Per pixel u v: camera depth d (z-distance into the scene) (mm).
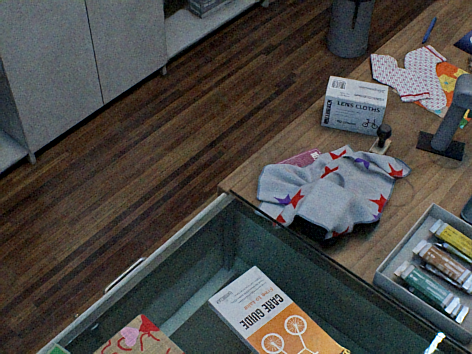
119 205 2464
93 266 2276
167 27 3092
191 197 2496
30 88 2344
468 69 1557
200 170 2590
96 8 2394
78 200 2477
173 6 3214
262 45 3147
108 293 1076
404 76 1522
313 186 1171
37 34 2233
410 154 1358
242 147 2679
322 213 1128
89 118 2785
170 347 999
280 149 1361
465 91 1214
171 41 3017
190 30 3077
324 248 1193
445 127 1314
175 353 992
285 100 2879
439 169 1330
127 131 2734
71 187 2521
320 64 3055
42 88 2393
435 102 1461
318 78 2985
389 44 1616
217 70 3013
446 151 1360
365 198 1264
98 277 2246
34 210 2441
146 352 992
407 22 3309
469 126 1420
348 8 2888
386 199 1270
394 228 1226
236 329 1003
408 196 1280
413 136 1394
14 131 2512
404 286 1124
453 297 1087
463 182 1307
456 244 1160
